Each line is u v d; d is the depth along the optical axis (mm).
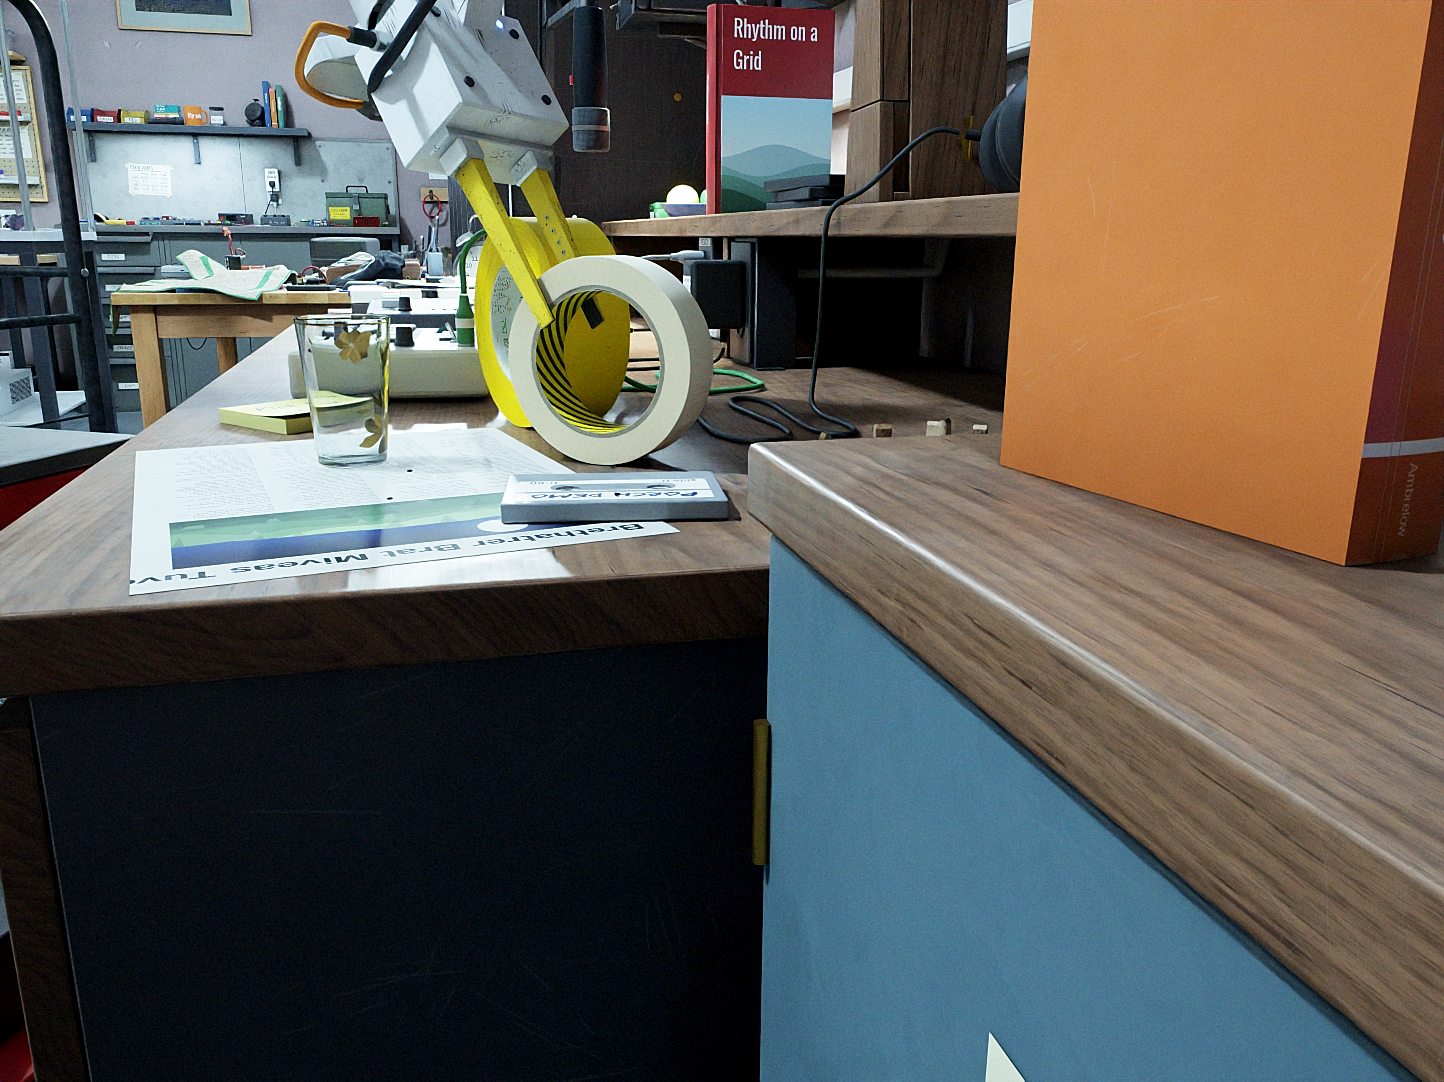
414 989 453
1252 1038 149
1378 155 207
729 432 728
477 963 457
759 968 492
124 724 398
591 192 1899
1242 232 236
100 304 4546
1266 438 236
